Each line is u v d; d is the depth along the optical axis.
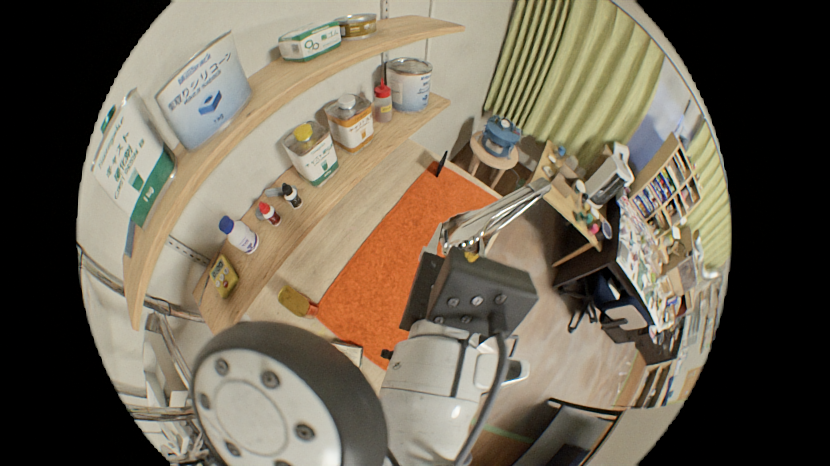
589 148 1.073
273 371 0.053
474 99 1.243
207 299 0.333
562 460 0.462
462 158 1.796
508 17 0.707
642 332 0.652
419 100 0.502
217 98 0.131
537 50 0.810
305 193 0.434
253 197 0.425
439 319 0.143
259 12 0.131
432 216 0.730
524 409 1.030
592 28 0.322
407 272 0.660
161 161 0.112
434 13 0.419
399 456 0.089
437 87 0.789
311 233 0.701
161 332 0.228
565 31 0.510
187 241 0.290
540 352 1.206
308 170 0.383
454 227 0.321
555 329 1.266
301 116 0.405
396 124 0.517
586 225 0.990
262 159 0.388
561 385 1.074
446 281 0.130
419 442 0.098
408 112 0.533
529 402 1.051
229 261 0.371
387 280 0.648
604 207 1.055
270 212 0.369
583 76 0.713
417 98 0.493
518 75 1.041
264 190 0.445
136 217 0.093
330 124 0.419
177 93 0.077
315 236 0.697
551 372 1.133
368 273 0.654
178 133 0.121
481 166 1.773
